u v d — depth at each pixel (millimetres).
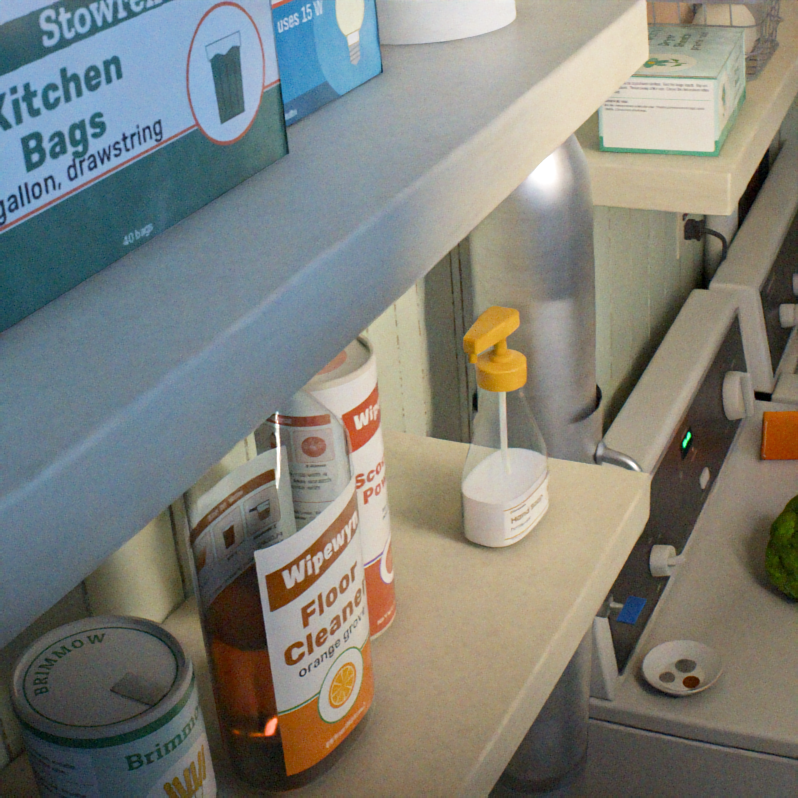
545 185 943
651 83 1060
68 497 332
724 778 1160
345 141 560
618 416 1456
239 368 398
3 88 405
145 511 361
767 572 1308
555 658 714
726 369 1621
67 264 437
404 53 697
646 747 1205
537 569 780
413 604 767
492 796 1178
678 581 1388
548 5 769
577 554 787
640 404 1471
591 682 1221
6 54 405
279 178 524
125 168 459
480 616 744
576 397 1001
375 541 722
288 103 590
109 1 446
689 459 1461
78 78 435
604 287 1525
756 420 1689
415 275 500
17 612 317
